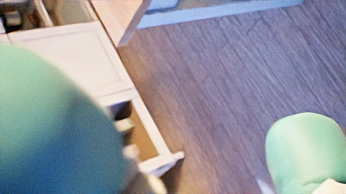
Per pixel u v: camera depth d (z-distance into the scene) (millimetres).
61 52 2118
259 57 1635
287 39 1510
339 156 88
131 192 57
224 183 1994
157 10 979
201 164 2101
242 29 1669
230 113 1844
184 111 2106
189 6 1043
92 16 2367
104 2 950
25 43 2046
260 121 1714
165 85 2181
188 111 2080
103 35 2301
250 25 1631
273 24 1543
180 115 2141
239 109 1793
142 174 60
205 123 1998
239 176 1897
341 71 1369
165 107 2230
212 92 1904
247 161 1832
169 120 2230
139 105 2164
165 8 996
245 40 1671
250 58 1674
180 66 2043
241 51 1703
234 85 1782
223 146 1935
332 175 85
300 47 1474
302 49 1469
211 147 2006
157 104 2283
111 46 2286
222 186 2011
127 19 891
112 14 935
